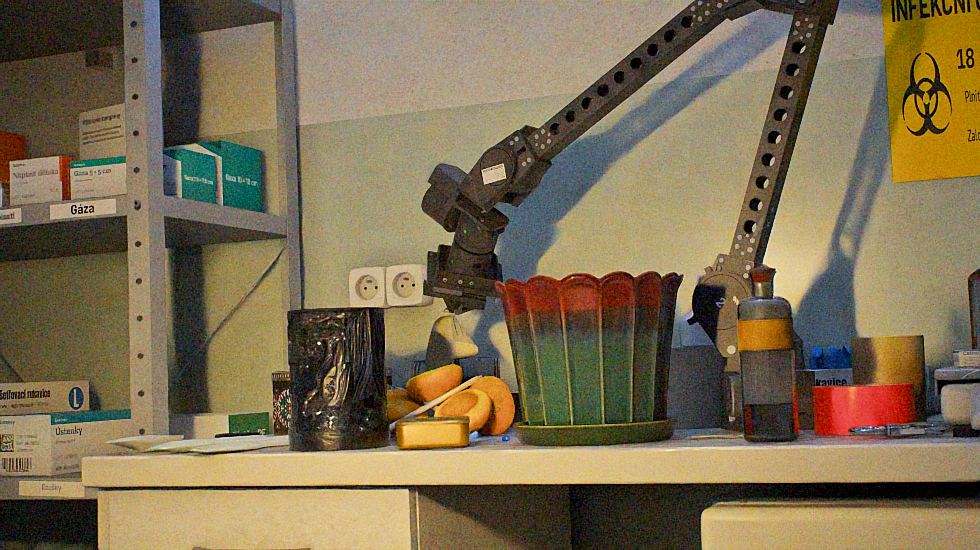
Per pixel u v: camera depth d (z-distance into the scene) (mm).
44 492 1785
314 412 1462
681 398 1620
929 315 1788
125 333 2270
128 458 1522
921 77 1807
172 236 2034
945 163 1789
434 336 1829
